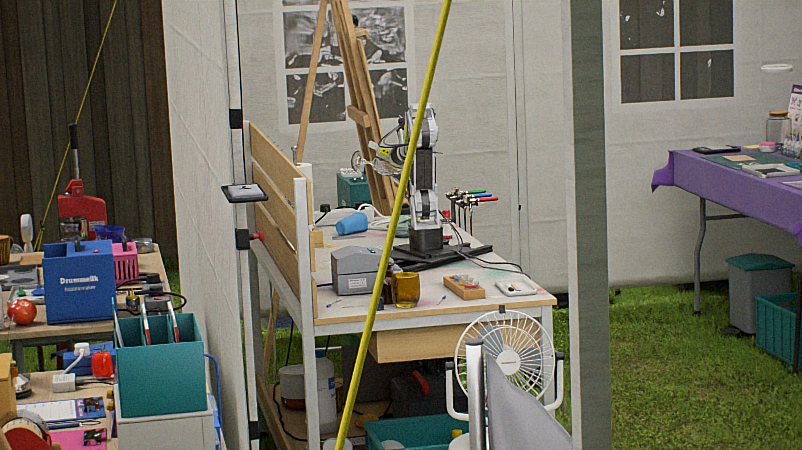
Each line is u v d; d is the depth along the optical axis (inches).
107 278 179.59
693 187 283.95
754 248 306.58
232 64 164.22
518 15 291.35
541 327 168.57
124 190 353.01
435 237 200.11
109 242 185.81
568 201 49.61
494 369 92.88
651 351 272.87
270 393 228.53
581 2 48.05
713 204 303.80
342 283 183.47
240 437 177.66
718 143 302.11
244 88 284.47
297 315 178.67
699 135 301.20
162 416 115.03
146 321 116.85
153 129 352.16
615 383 251.99
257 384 230.95
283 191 192.49
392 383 202.95
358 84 244.22
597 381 49.97
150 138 352.33
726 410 236.81
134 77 350.23
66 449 134.58
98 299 179.77
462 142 293.21
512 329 179.27
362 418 210.77
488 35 291.08
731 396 244.47
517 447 88.77
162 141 352.90
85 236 219.79
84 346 157.90
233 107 164.90
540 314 178.35
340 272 183.23
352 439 200.57
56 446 127.65
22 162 348.62
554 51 293.66
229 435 194.13
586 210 49.06
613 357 269.91
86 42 347.25
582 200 48.99
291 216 186.46
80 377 154.76
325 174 289.52
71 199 213.40
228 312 182.51
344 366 221.03
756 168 266.76
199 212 220.20
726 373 257.81
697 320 290.34
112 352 158.92
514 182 296.06
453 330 178.04
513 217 297.06
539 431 84.04
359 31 240.61
